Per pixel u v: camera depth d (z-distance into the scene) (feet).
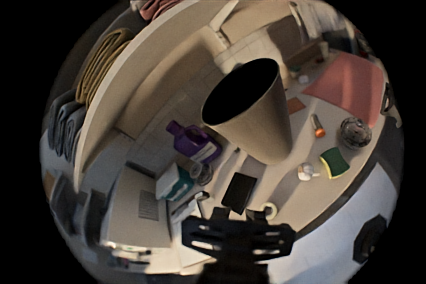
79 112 0.572
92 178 1.754
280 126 0.796
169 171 1.860
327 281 0.423
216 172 1.798
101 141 1.125
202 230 0.404
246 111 0.562
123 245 0.905
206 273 0.203
